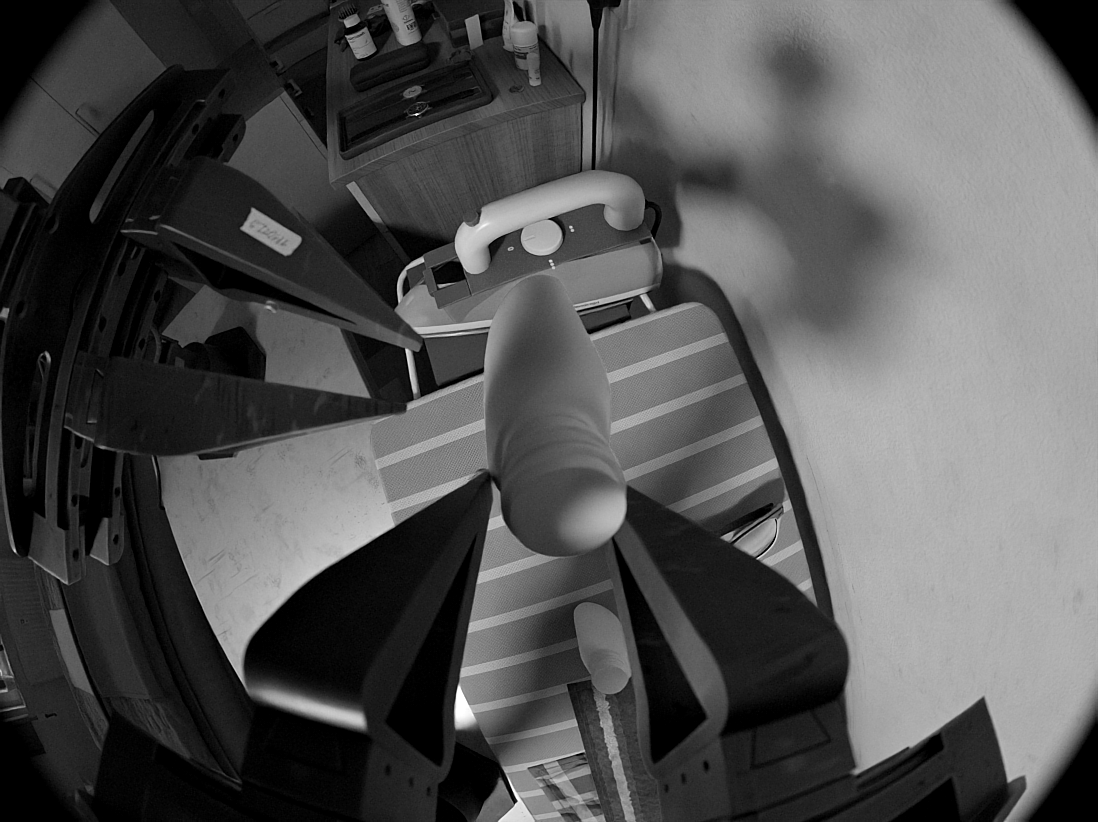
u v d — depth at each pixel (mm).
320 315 99
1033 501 112
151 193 57
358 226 1336
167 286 1446
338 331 525
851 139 177
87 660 572
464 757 422
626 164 569
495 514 389
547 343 103
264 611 473
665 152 438
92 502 66
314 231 641
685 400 395
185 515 501
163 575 793
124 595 632
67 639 650
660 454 389
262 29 1658
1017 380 118
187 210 58
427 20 635
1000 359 129
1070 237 51
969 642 164
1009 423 130
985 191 97
